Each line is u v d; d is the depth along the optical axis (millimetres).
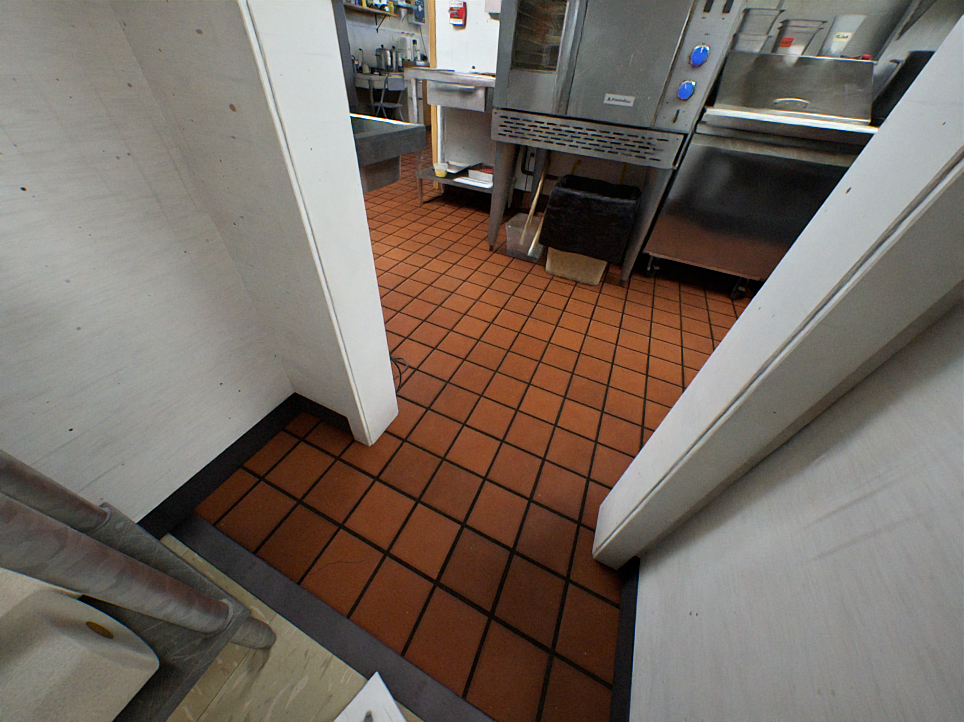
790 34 1585
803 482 399
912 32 1553
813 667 313
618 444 1152
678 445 570
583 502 989
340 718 624
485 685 683
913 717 234
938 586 245
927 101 295
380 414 1057
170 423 768
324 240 629
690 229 1806
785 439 451
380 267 1970
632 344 1588
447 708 652
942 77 288
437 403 1229
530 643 738
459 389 1289
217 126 549
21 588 447
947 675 225
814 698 302
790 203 1573
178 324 717
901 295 304
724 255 1811
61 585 326
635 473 752
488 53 2419
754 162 1542
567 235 1804
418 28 5158
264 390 981
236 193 628
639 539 726
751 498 480
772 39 1840
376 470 1015
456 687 677
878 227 300
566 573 846
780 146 1486
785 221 1619
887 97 1549
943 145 264
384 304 1685
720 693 411
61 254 532
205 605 493
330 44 516
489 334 1563
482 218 2712
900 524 283
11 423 541
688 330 1712
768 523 431
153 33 493
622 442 1160
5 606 436
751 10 1588
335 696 655
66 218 524
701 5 1238
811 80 1508
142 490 760
